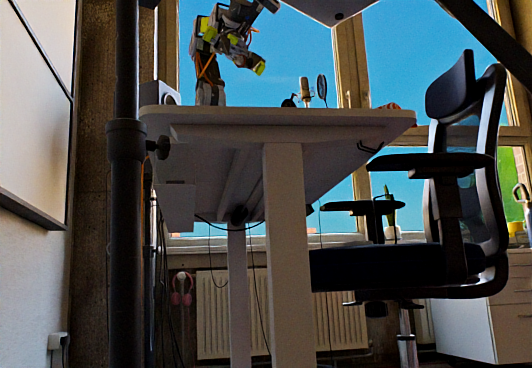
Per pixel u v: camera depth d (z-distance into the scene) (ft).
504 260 4.688
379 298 4.393
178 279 8.659
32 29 5.559
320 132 3.276
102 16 9.259
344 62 11.027
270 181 3.138
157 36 10.267
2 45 4.619
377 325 9.569
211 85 4.162
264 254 9.378
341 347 8.932
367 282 3.901
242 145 3.254
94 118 8.744
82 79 8.891
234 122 3.156
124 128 2.183
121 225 2.105
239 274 6.333
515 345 7.042
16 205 5.070
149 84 7.487
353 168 4.479
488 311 7.152
